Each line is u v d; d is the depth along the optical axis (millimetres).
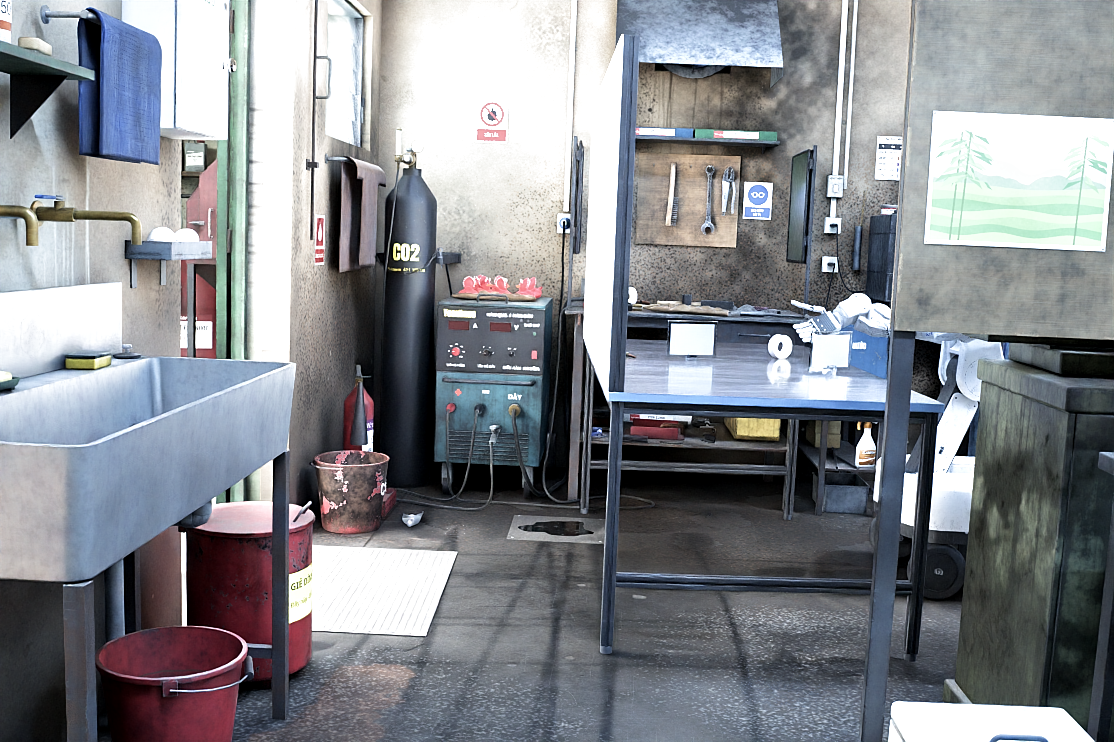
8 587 2024
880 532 1994
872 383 3227
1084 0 1864
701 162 5101
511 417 4538
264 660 2572
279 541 2395
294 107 3759
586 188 5150
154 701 2040
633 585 2900
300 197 3888
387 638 2970
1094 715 1948
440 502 4511
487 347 4508
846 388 3087
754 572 3704
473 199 5179
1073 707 2134
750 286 5167
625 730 2463
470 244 5204
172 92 2405
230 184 3914
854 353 4455
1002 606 2360
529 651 2918
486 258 5208
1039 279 1921
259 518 2612
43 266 2108
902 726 1846
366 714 2492
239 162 3746
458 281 5226
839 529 4314
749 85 5063
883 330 3341
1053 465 2129
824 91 5051
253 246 3800
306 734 2378
